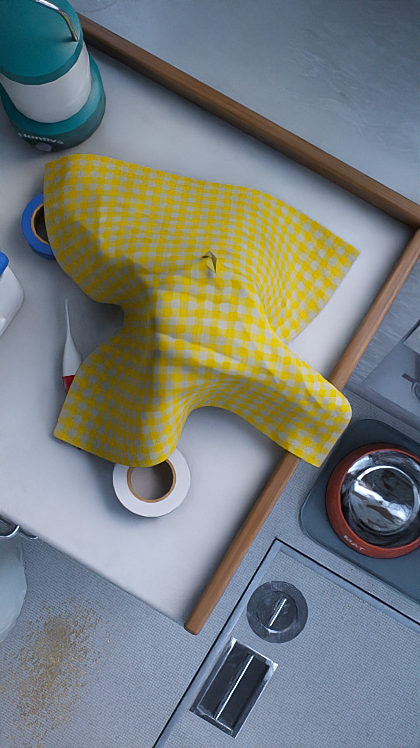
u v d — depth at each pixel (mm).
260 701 1698
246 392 845
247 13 1025
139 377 834
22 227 909
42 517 890
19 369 909
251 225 875
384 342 1383
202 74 1015
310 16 1025
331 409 847
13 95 853
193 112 946
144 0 1027
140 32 1021
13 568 1603
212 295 800
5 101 902
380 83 1013
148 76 943
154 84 950
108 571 883
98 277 864
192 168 938
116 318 916
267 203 912
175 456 879
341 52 1019
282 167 938
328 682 1703
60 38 803
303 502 1739
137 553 885
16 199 933
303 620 1717
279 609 1723
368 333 897
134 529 888
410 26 1023
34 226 915
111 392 886
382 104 1011
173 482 875
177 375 799
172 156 939
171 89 942
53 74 809
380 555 1706
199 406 872
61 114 882
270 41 1020
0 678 1701
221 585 864
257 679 1733
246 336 797
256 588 1725
